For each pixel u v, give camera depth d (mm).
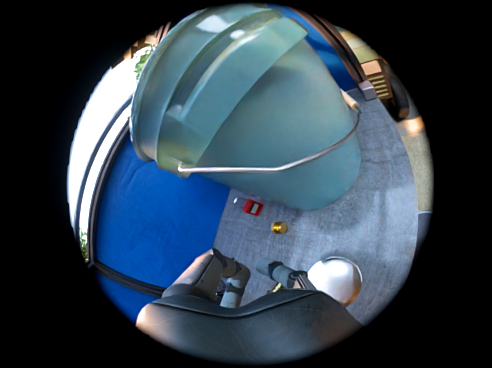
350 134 81
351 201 164
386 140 124
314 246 186
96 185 196
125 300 123
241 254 329
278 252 241
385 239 92
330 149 76
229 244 399
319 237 187
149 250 330
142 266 295
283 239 247
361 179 159
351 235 142
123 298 124
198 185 486
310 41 131
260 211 345
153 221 364
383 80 228
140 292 221
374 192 132
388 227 94
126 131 277
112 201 263
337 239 159
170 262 371
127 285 194
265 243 281
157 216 377
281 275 91
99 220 208
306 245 200
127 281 202
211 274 50
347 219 159
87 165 132
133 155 330
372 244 107
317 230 196
